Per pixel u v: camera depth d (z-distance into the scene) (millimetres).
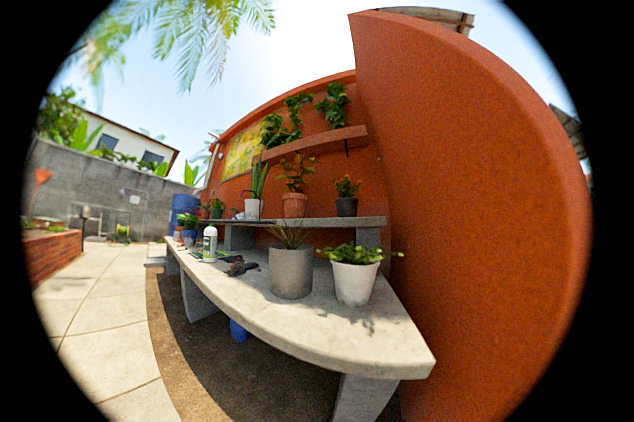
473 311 78
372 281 270
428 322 198
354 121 981
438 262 232
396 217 620
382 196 798
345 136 848
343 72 1024
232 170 1692
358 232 532
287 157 1155
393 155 561
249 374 261
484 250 92
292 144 1061
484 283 77
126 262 663
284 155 1118
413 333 126
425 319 217
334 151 1019
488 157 75
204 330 441
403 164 458
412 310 310
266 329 181
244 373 260
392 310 216
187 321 449
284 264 329
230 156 1853
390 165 640
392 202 681
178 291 718
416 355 81
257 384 220
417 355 80
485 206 96
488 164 78
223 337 443
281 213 1140
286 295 311
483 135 72
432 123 200
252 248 1153
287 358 391
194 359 231
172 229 1329
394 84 302
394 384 77
